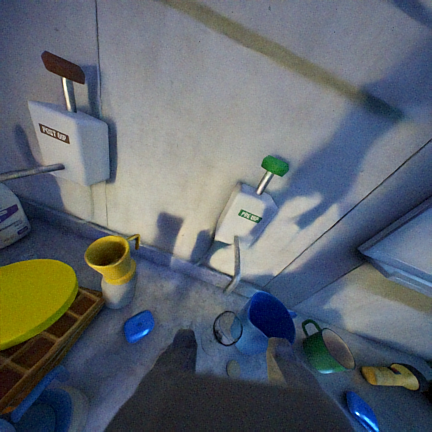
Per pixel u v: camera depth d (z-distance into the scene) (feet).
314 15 0.580
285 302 1.656
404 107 0.681
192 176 1.015
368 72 0.640
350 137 0.771
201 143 0.893
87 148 0.821
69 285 0.914
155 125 0.877
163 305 1.243
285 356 0.307
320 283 1.404
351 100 0.695
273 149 0.853
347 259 1.203
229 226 0.906
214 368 1.042
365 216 0.987
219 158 0.924
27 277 0.870
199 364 1.029
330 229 1.080
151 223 1.308
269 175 0.793
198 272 1.506
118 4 0.640
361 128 0.744
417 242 0.980
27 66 0.812
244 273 1.490
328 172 0.876
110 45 0.716
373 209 0.954
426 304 1.346
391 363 1.638
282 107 0.746
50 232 1.378
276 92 0.719
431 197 0.850
